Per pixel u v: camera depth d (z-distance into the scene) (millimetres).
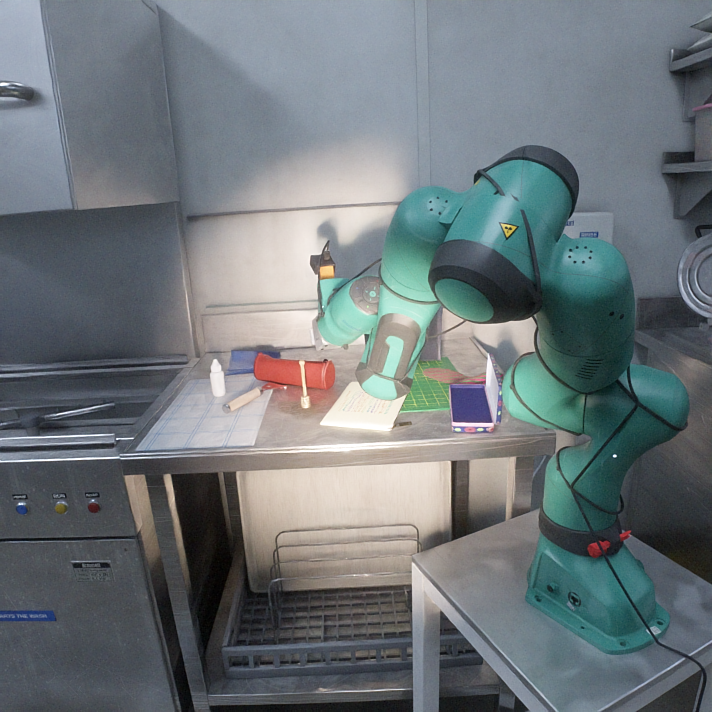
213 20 1433
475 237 532
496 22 1431
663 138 1516
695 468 1422
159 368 1563
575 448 812
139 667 1207
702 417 1384
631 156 1532
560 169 561
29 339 1644
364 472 1526
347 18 1431
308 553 1574
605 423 722
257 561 1578
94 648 1191
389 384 886
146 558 1131
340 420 1117
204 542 1563
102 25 1032
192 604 1190
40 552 1114
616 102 1489
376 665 1284
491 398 1157
